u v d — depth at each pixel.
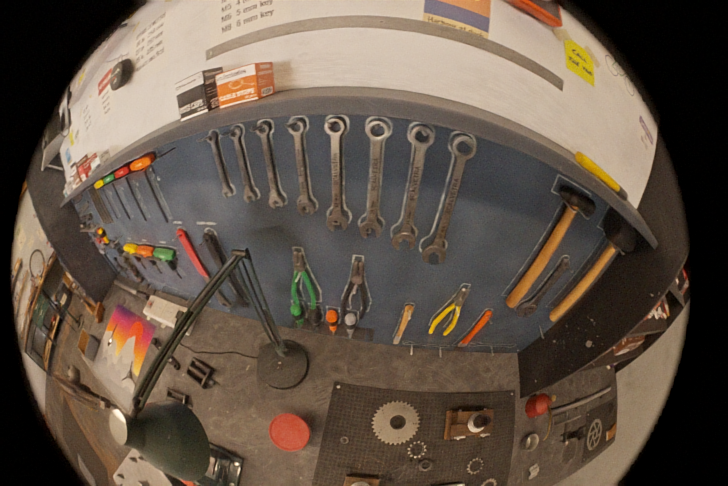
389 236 0.360
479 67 0.148
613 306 0.237
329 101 0.147
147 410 0.153
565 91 0.110
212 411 0.523
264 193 0.331
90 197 0.355
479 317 0.492
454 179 0.249
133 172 0.267
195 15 0.079
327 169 0.287
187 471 0.140
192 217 0.394
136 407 0.131
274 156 0.279
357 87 0.196
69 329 1.198
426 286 0.438
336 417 0.549
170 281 0.664
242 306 0.606
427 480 0.412
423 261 0.388
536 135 0.154
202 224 0.406
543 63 0.097
